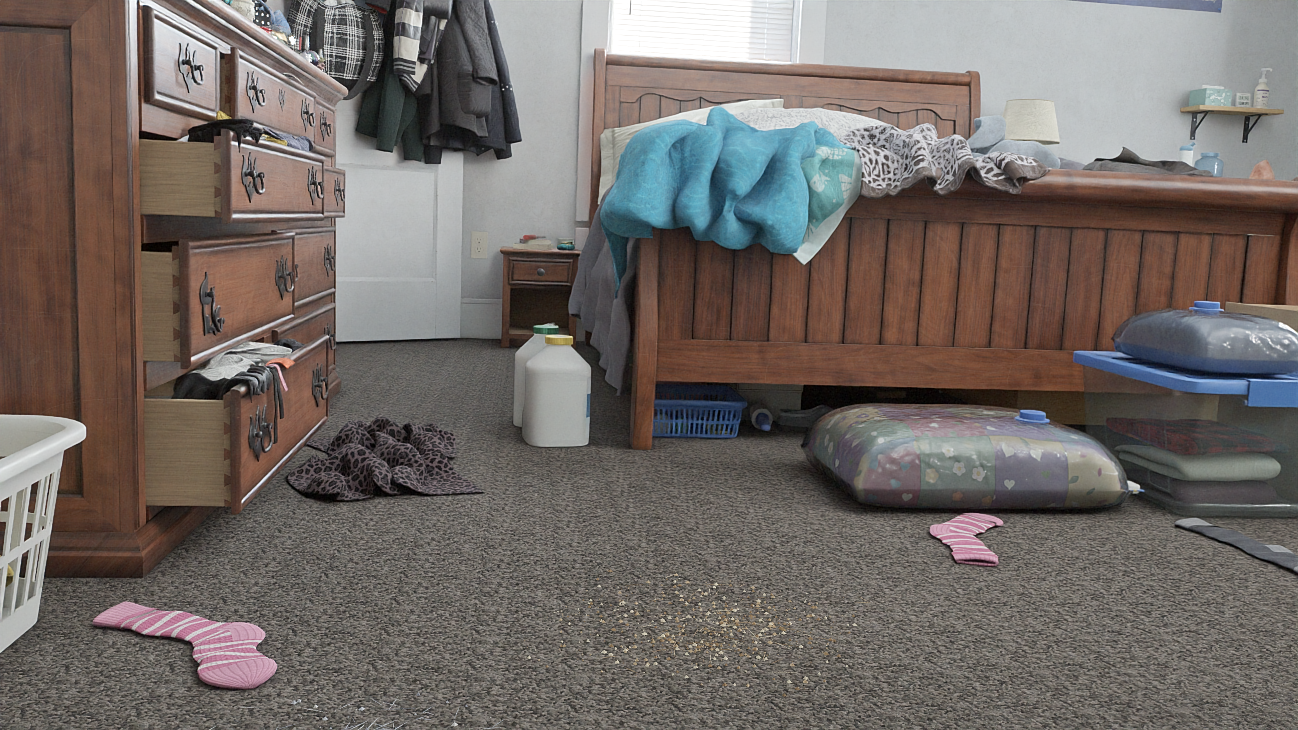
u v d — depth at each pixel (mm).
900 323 2726
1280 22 5074
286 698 1235
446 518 1985
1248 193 2693
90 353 1572
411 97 4310
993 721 1253
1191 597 1720
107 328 1570
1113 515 2210
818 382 2714
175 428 1664
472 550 1804
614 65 4652
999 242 2727
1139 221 2750
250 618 1468
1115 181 2654
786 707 1266
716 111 2537
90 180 1541
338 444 2397
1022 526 2097
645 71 4650
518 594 1604
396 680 1294
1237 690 1369
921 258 2710
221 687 1248
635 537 1916
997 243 2729
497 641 1425
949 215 2694
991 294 2742
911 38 4891
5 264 1548
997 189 2575
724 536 1946
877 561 1837
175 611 1445
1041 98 4994
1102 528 2107
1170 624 1595
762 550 1872
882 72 4774
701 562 1792
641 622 1514
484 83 4269
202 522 1896
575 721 1209
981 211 2700
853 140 2901
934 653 1447
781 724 1223
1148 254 2775
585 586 1651
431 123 4302
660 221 2446
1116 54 5006
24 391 1573
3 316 1557
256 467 1790
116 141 1538
